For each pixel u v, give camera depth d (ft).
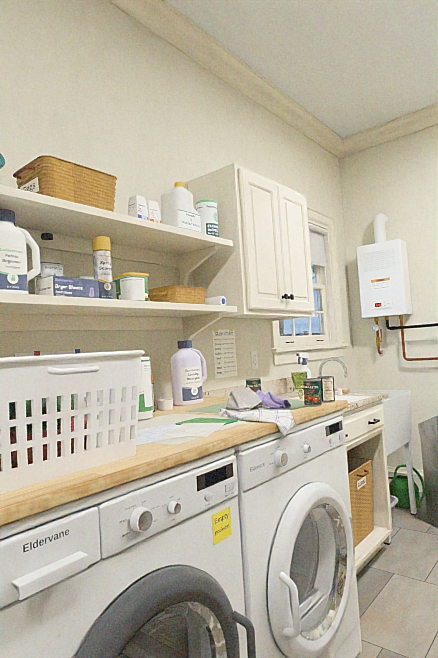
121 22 6.919
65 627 2.665
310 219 11.314
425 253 11.521
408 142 11.781
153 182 7.170
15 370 2.730
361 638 6.033
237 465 4.130
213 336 8.005
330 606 5.036
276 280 7.757
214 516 3.755
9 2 5.515
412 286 11.731
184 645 4.128
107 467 3.134
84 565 2.679
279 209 7.982
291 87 9.971
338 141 12.512
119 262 6.507
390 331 12.103
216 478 3.784
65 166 4.905
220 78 8.821
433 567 7.762
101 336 6.160
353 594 5.653
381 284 11.684
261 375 9.081
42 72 5.788
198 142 8.131
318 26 8.106
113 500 2.995
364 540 8.001
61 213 4.916
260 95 9.781
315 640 4.600
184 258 7.290
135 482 3.149
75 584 2.737
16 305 4.444
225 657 3.540
